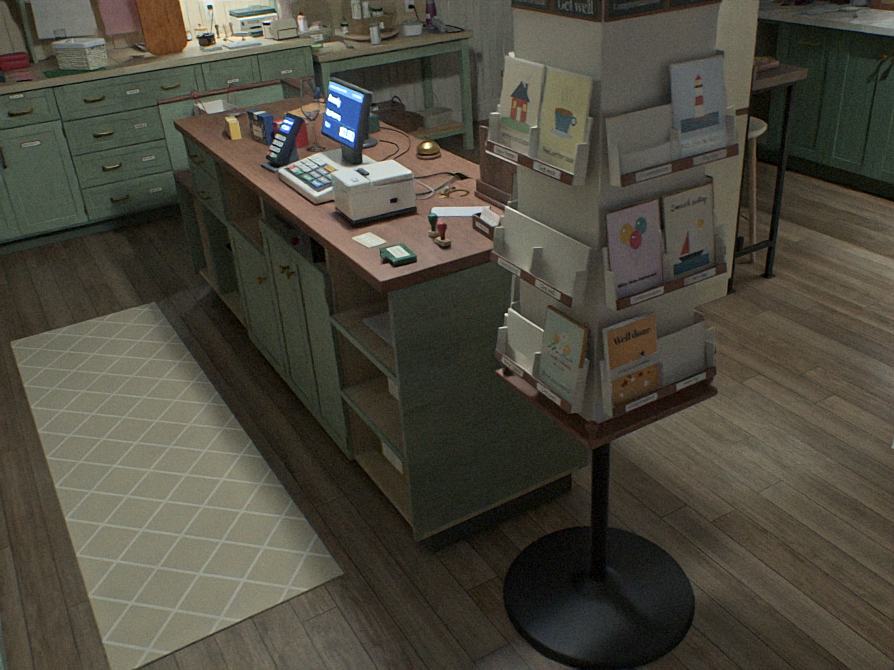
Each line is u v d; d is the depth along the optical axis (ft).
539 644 7.226
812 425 9.790
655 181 5.519
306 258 8.531
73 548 8.696
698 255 5.792
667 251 5.645
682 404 6.322
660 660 7.087
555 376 6.077
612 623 7.314
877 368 10.750
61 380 11.669
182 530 8.837
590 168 5.314
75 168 15.682
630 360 5.859
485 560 8.215
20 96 14.780
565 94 5.176
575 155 5.081
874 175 15.605
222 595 8.005
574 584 7.680
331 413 9.381
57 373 11.844
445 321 7.225
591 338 5.845
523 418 8.157
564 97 5.188
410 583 8.011
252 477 9.544
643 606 7.457
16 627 7.821
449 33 18.485
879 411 9.950
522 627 7.380
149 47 16.035
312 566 8.268
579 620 7.364
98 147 15.742
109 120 15.660
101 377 11.676
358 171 7.959
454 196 8.346
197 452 10.021
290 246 8.836
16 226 15.552
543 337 6.135
